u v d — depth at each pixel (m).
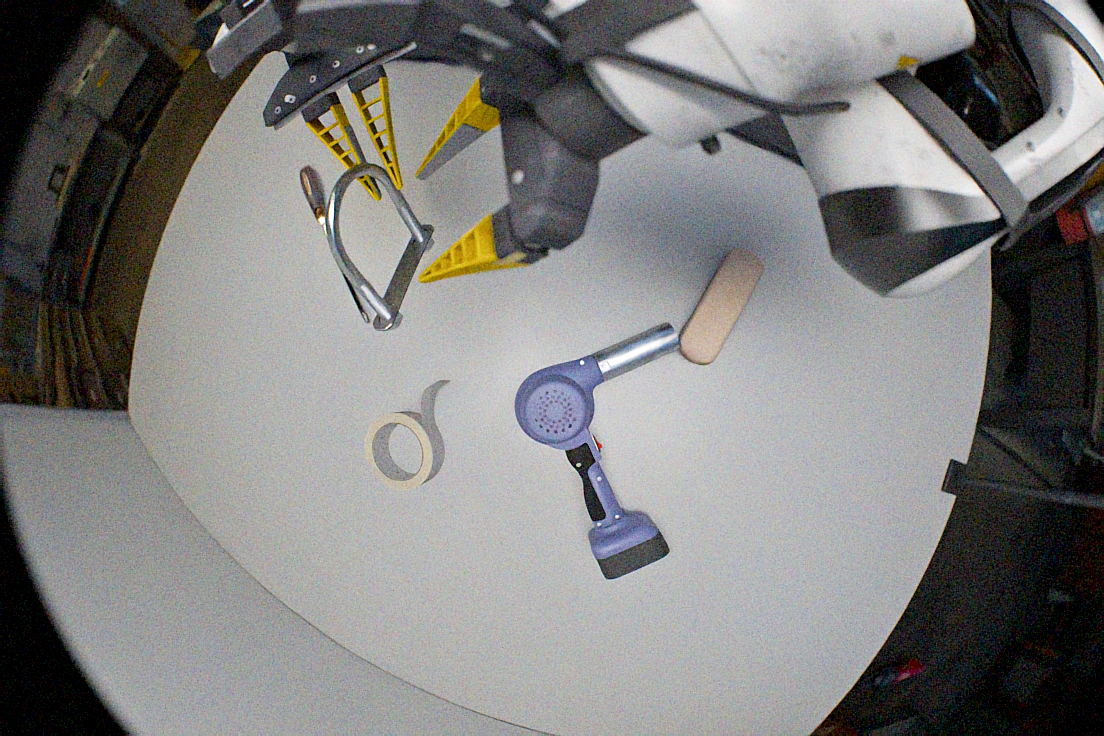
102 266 1.320
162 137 1.417
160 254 0.545
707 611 0.478
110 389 0.679
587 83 0.144
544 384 0.417
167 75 1.198
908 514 0.485
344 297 0.524
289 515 0.491
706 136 0.160
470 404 0.509
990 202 0.102
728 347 0.514
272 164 0.554
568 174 0.175
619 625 0.477
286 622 0.430
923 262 0.134
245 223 0.542
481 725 0.424
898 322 0.516
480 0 0.107
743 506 0.494
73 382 0.415
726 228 0.530
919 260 0.135
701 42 0.109
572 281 0.524
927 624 1.073
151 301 0.533
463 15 0.098
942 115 0.105
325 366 0.515
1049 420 0.535
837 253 0.175
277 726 0.187
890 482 0.492
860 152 0.141
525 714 0.457
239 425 0.506
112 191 1.209
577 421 0.418
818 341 0.514
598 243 0.528
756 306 0.519
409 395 0.511
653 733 0.449
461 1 0.098
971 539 1.115
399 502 0.496
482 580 0.485
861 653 0.456
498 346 0.516
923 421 0.500
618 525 0.441
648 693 0.462
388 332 0.519
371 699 0.373
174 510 0.438
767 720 0.445
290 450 0.502
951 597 1.082
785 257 0.526
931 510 0.484
